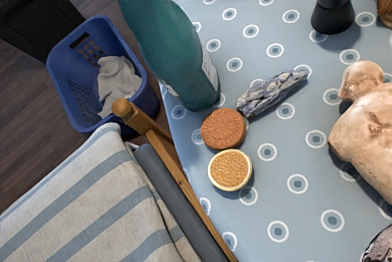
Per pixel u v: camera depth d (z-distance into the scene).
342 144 0.250
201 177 0.313
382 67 0.289
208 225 0.673
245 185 0.284
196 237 0.743
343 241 0.252
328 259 0.251
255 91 0.306
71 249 0.729
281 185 0.284
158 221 0.679
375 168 0.232
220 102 0.336
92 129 1.223
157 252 0.644
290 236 0.266
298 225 0.267
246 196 0.291
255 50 0.344
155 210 0.697
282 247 0.266
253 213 0.284
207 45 0.369
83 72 1.615
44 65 1.862
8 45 2.066
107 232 0.713
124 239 0.692
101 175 0.769
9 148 1.715
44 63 1.769
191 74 0.279
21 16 1.528
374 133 0.237
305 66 0.316
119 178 0.752
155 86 1.513
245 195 0.292
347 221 0.256
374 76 0.255
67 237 0.745
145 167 0.861
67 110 1.307
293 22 0.339
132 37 1.686
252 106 0.303
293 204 0.275
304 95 0.306
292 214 0.272
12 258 0.778
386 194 0.231
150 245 0.657
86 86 1.614
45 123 1.686
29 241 0.777
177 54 0.259
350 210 0.258
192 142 0.331
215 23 0.377
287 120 0.303
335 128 0.260
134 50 1.647
